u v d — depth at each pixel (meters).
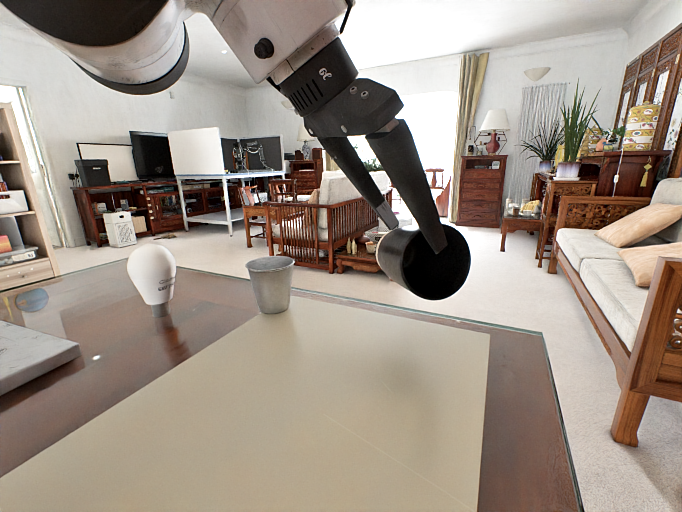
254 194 5.442
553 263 2.876
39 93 3.834
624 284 1.486
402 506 0.191
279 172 5.562
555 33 4.070
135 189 4.868
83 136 4.280
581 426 1.249
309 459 0.223
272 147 5.679
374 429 0.246
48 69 3.885
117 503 0.196
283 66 0.225
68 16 0.158
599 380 1.504
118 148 4.543
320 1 0.201
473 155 5.154
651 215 2.019
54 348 0.343
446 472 0.211
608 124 4.319
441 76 5.057
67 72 4.054
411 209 0.265
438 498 0.195
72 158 4.197
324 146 0.337
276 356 0.343
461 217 5.083
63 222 4.183
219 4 0.200
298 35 0.203
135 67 0.215
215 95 6.122
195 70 5.293
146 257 0.404
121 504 0.196
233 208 6.252
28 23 0.161
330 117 0.239
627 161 2.701
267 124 6.747
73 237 4.289
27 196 2.258
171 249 4.067
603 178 2.803
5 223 2.424
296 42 0.204
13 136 2.125
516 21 3.688
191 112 5.698
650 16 3.387
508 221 3.528
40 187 4.121
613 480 1.038
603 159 2.769
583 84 4.323
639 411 1.116
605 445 1.164
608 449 1.148
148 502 0.197
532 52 4.460
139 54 0.194
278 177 6.471
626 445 1.163
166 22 0.187
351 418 0.258
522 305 2.291
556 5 3.324
